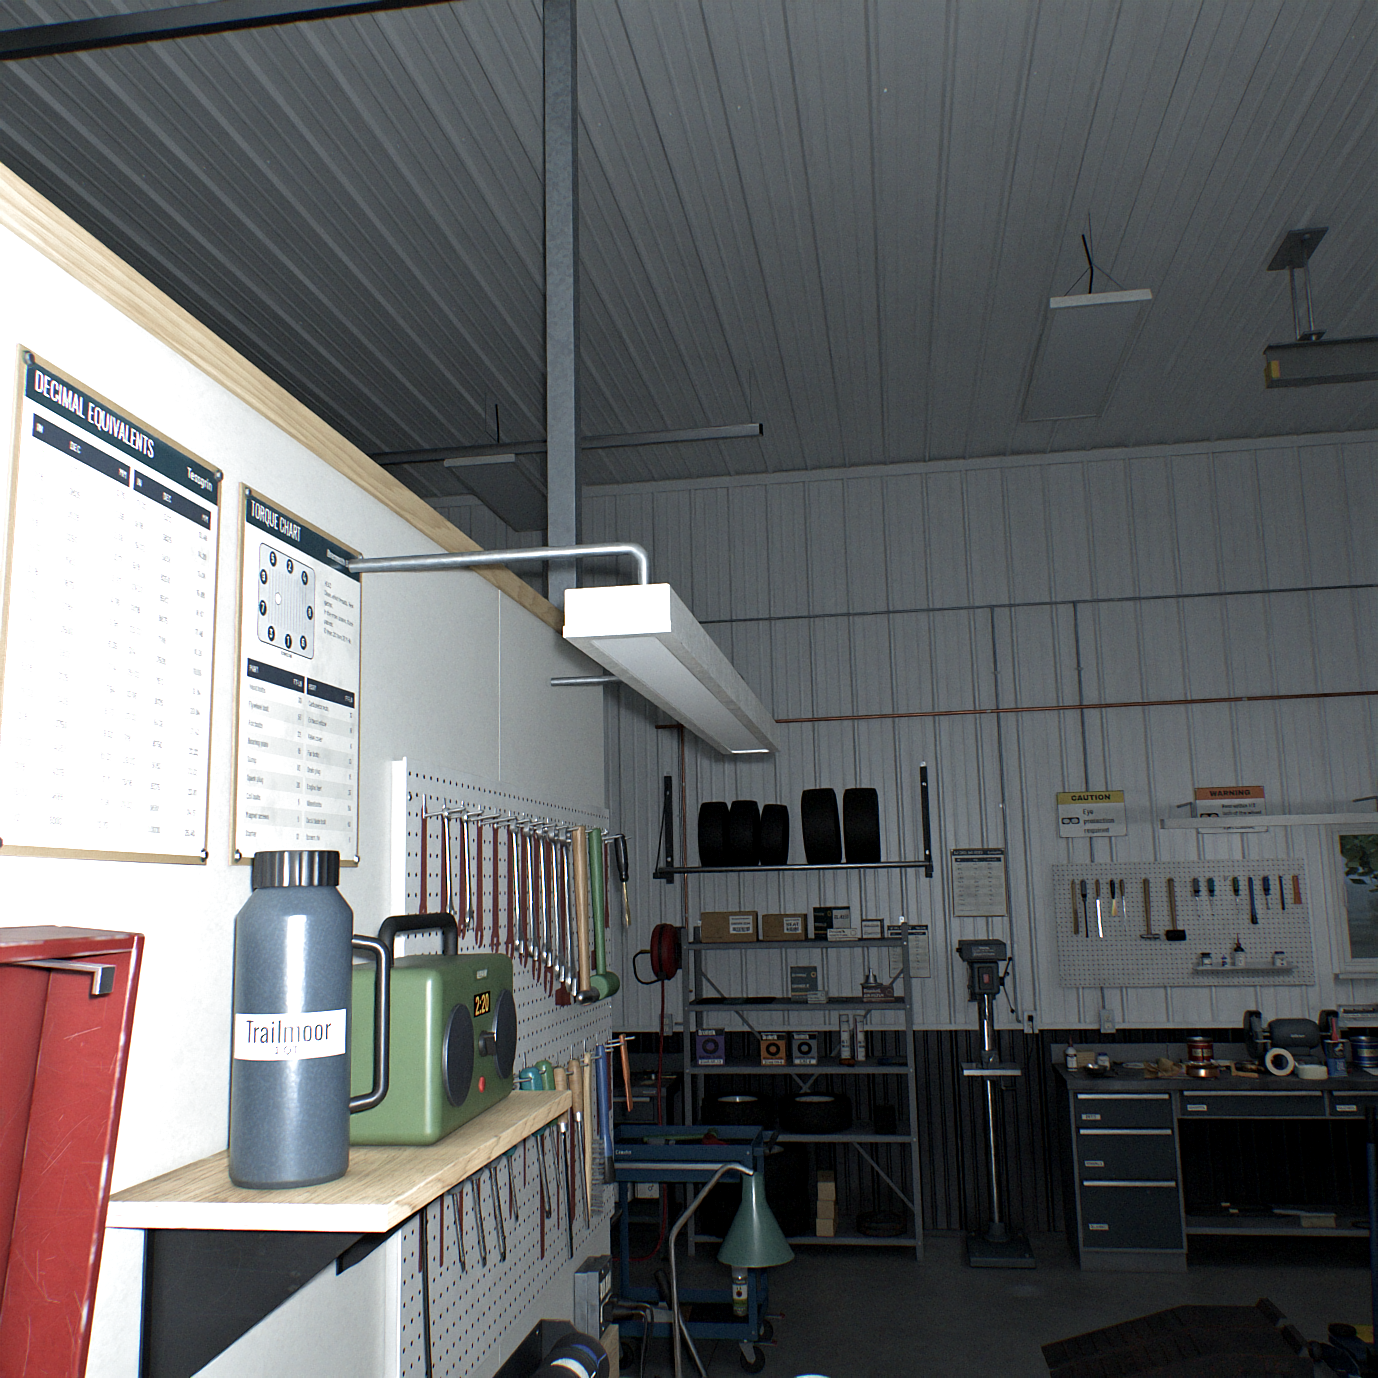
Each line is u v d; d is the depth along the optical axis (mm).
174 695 1149
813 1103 6795
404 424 6868
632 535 7877
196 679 1187
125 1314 1045
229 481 1275
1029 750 7317
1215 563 7310
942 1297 5966
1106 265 5263
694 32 3786
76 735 1009
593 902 2481
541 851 2126
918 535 7601
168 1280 1077
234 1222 986
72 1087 868
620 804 7626
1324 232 4989
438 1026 1208
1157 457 7451
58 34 3211
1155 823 7133
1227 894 7000
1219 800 7096
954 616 7497
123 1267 1045
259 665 1307
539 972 2197
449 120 4188
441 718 1841
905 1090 7147
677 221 4855
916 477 7656
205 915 1193
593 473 7756
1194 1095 6327
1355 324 5906
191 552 1189
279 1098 1041
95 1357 1004
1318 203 4796
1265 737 7125
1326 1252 6534
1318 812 7026
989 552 7521
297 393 6421
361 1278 1489
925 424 7047
